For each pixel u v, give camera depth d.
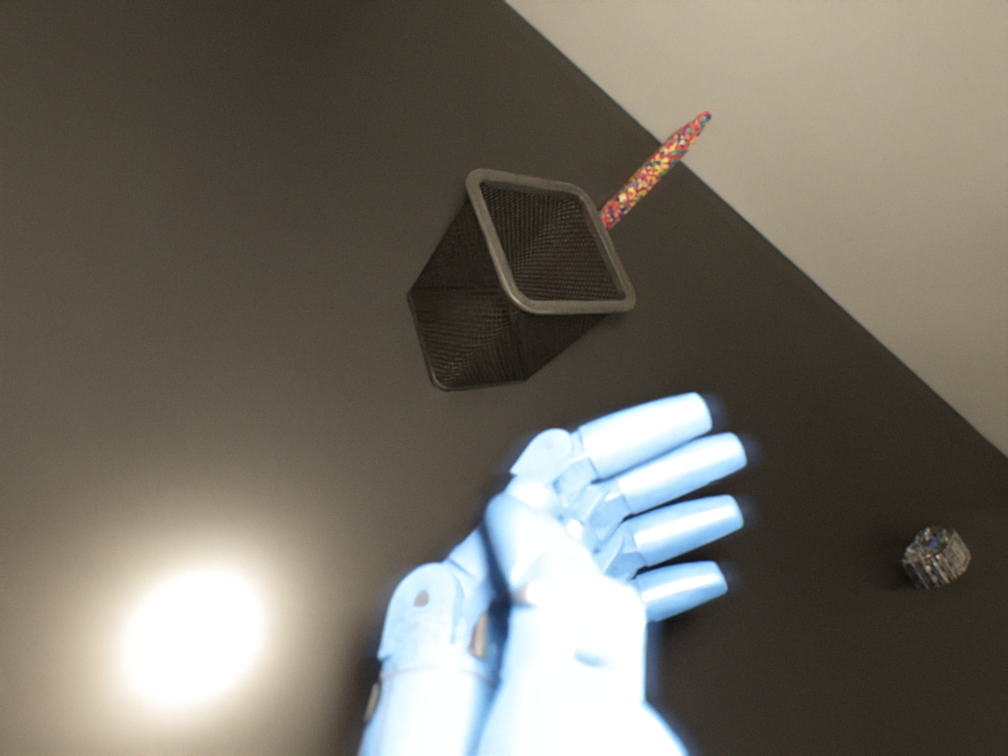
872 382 0.602
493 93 0.478
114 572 0.192
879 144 0.529
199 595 0.201
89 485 0.200
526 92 0.509
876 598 0.416
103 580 0.189
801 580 0.381
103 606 0.186
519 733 0.056
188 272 0.258
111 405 0.216
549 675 0.059
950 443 0.634
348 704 0.209
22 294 0.218
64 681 0.173
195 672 0.190
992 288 0.576
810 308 0.610
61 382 0.211
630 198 0.423
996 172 0.506
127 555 0.196
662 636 0.299
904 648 0.405
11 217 0.229
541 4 0.566
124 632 0.186
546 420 0.329
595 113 0.563
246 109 0.324
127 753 0.173
